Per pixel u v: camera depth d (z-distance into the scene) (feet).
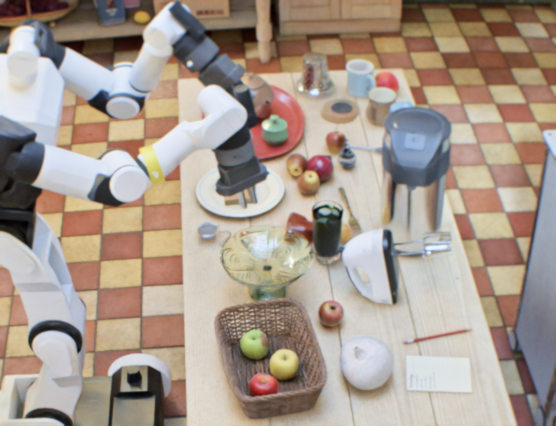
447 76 15.207
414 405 7.589
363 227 8.970
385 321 8.187
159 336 11.852
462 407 7.541
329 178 9.466
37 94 7.241
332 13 15.868
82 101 15.297
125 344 11.807
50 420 9.679
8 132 6.755
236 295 8.498
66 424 9.818
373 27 16.129
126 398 10.421
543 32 16.103
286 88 10.548
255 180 7.672
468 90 14.920
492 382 7.681
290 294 8.464
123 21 15.614
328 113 10.157
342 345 8.044
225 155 7.430
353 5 15.767
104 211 13.454
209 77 7.785
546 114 14.426
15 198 7.712
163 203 13.475
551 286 9.753
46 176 6.996
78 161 7.086
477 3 16.857
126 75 8.253
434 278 8.482
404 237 8.524
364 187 9.347
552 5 16.582
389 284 8.135
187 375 7.947
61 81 7.597
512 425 7.391
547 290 9.888
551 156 9.274
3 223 8.116
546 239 9.742
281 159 9.708
